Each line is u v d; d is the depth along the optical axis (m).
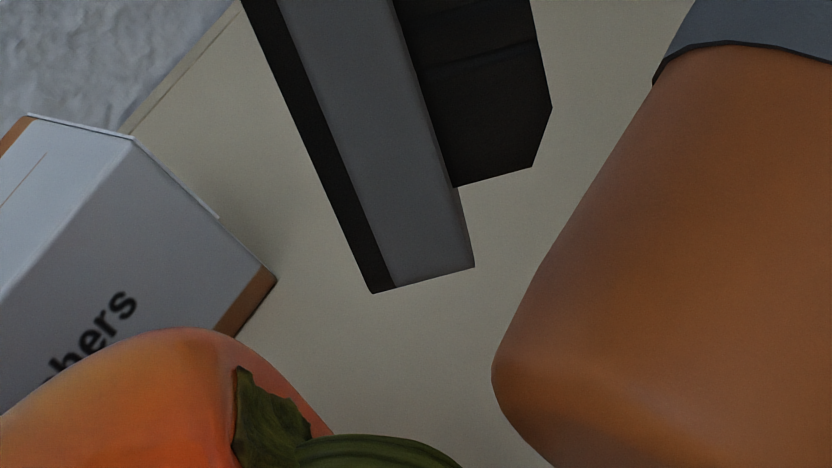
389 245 0.090
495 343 0.169
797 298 0.101
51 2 0.283
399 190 0.086
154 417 0.127
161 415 0.127
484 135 0.090
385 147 0.083
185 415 0.127
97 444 0.127
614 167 0.114
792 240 0.102
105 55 0.290
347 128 0.081
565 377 0.104
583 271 0.108
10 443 0.133
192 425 0.127
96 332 0.196
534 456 0.152
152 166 0.198
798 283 0.101
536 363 0.107
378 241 0.089
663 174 0.108
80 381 0.134
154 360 0.132
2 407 0.191
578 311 0.106
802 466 0.099
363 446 0.137
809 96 0.106
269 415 0.139
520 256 0.177
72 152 0.206
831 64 0.107
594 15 0.202
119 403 0.129
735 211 0.104
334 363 0.187
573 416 0.105
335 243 0.207
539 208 0.181
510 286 0.174
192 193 0.202
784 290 0.101
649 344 0.101
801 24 0.109
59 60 0.286
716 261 0.102
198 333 0.138
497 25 0.082
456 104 0.087
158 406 0.128
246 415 0.134
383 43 0.076
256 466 0.130
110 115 0.293
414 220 0.088
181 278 0.202
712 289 0.101
